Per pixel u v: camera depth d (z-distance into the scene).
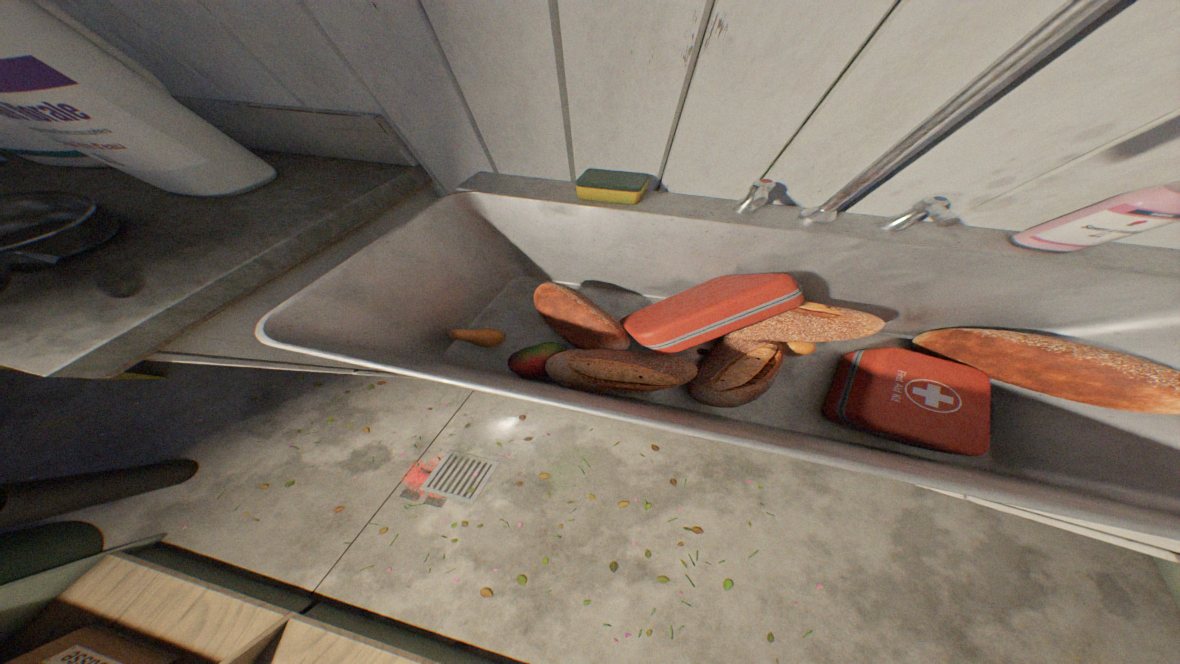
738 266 0.417
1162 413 0.291
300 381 1.088
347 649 0.617
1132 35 0.174
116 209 0.351
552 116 0.304
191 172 0.326
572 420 1.000
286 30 0.272
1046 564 0.772
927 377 0.401
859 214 0.343
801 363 0.495
